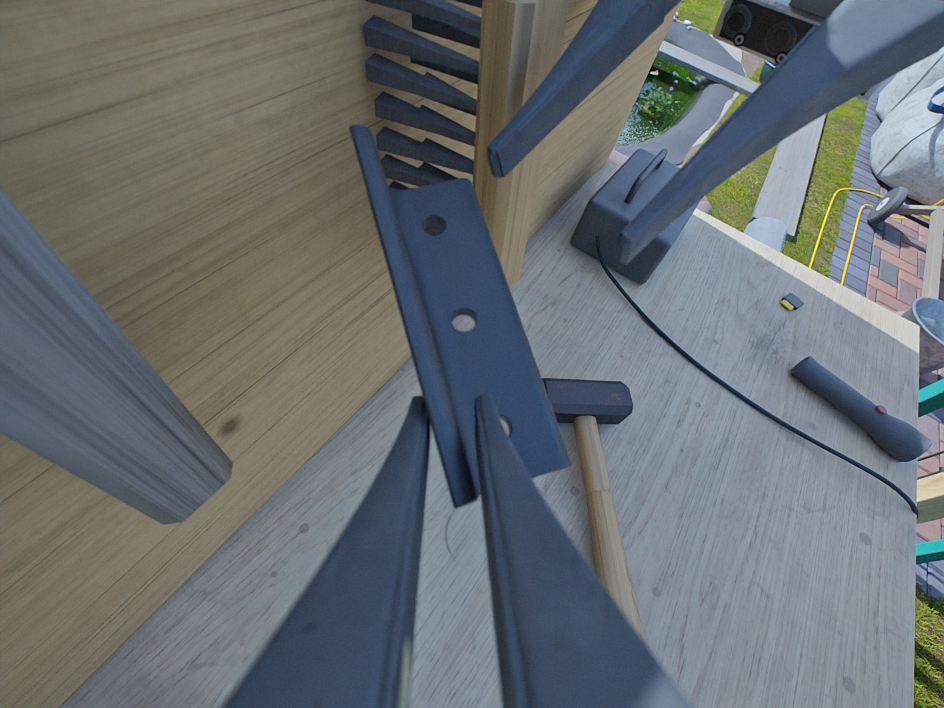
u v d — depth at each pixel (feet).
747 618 1.368
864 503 1.671
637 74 2.134
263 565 1.227
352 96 0.702
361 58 0.674
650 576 1.388
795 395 1.915
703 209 6.751
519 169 0.682
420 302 0.380
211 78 0.509
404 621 0.183
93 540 0.782
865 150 10.300
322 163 0.730
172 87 0.480
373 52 0.687
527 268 2.071
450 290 0.495
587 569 0.201
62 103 0.411
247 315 0.786
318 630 0.170
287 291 0.842
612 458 1.595
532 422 0.455
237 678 1.085
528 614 0.178
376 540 0.218
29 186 0.425
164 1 0.432
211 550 1.194
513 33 0.525
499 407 0.457
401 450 0.304
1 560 0.643
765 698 1.256
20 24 0.361
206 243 0.630
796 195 8.316
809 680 1.301
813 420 1.855
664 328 2.005
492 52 0.553
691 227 2.484
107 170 0.473
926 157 8.599
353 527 0.227
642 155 2.285
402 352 1.574
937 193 8.788
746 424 1.783
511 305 0.496
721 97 10.563
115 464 0.422
